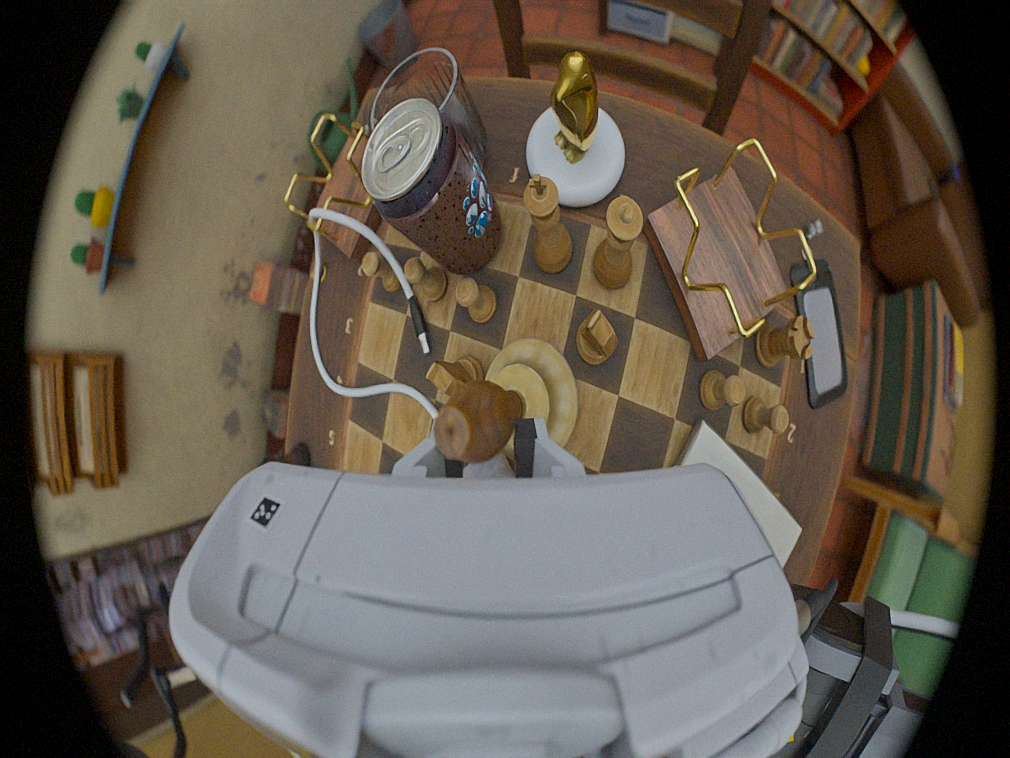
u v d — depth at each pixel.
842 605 0.065
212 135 0.547
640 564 0.069
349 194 0.268
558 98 0.153
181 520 0.681
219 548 0.052
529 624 0.060
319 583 0.059
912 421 0.315
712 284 0.155
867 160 0.431
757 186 0.189
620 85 0.903
